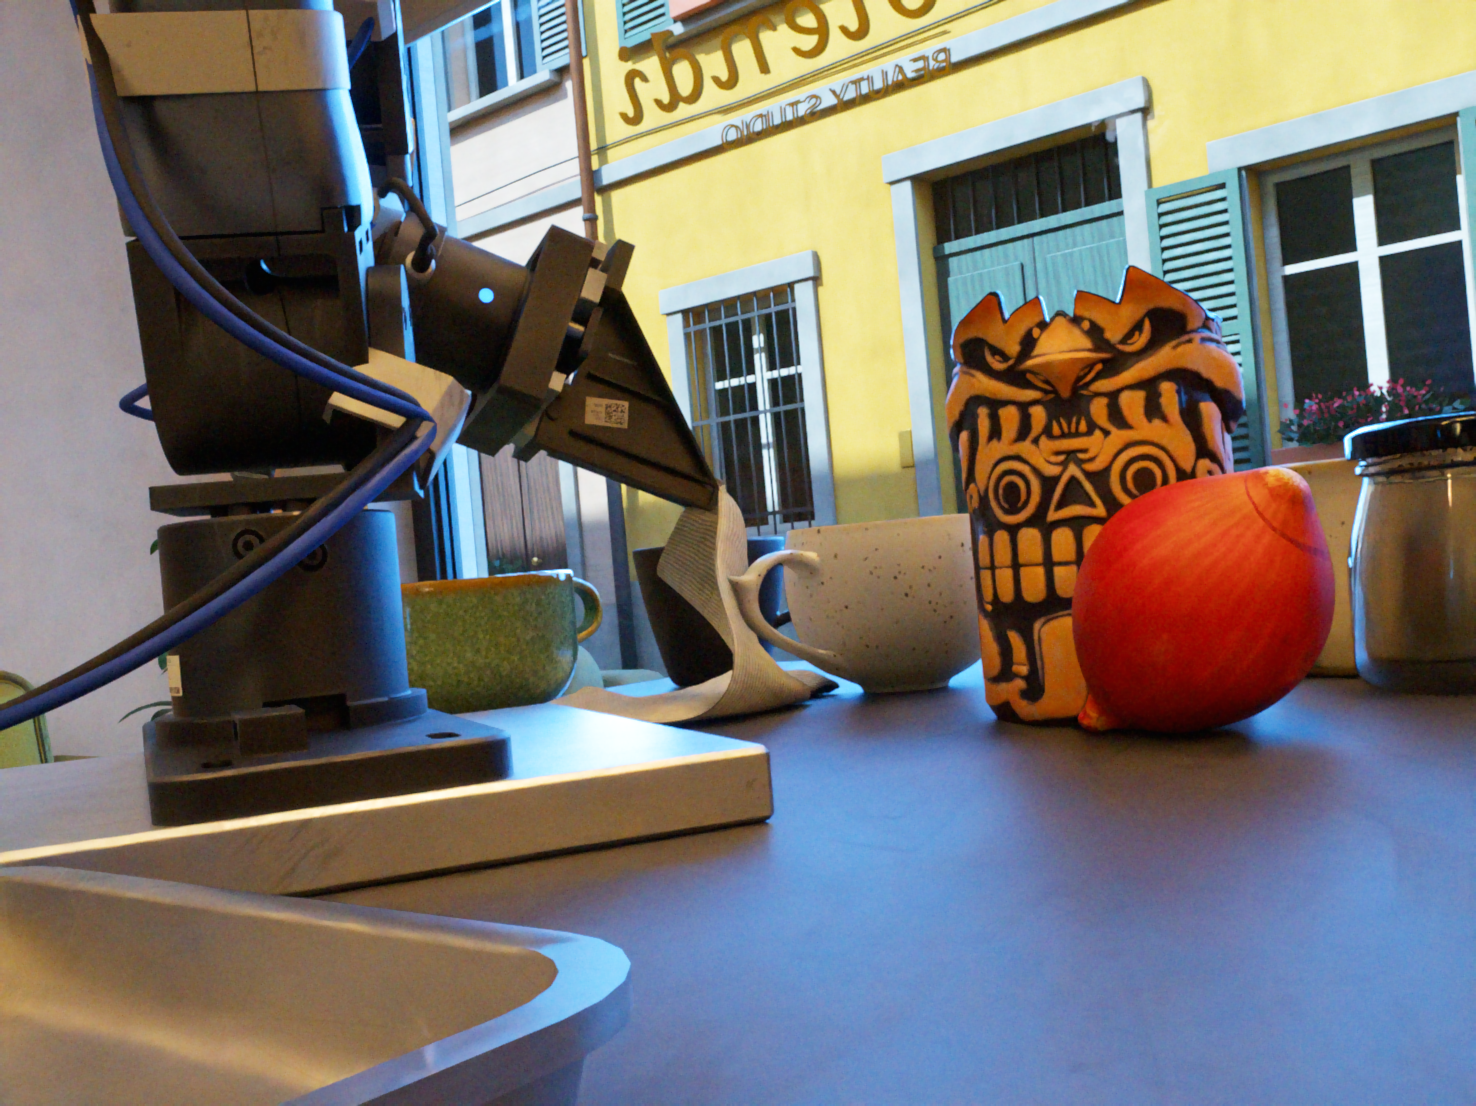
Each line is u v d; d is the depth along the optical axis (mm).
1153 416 450
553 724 429
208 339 370
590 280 548
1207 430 456
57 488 3100
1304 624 384
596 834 316
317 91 362
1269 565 380
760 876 276
